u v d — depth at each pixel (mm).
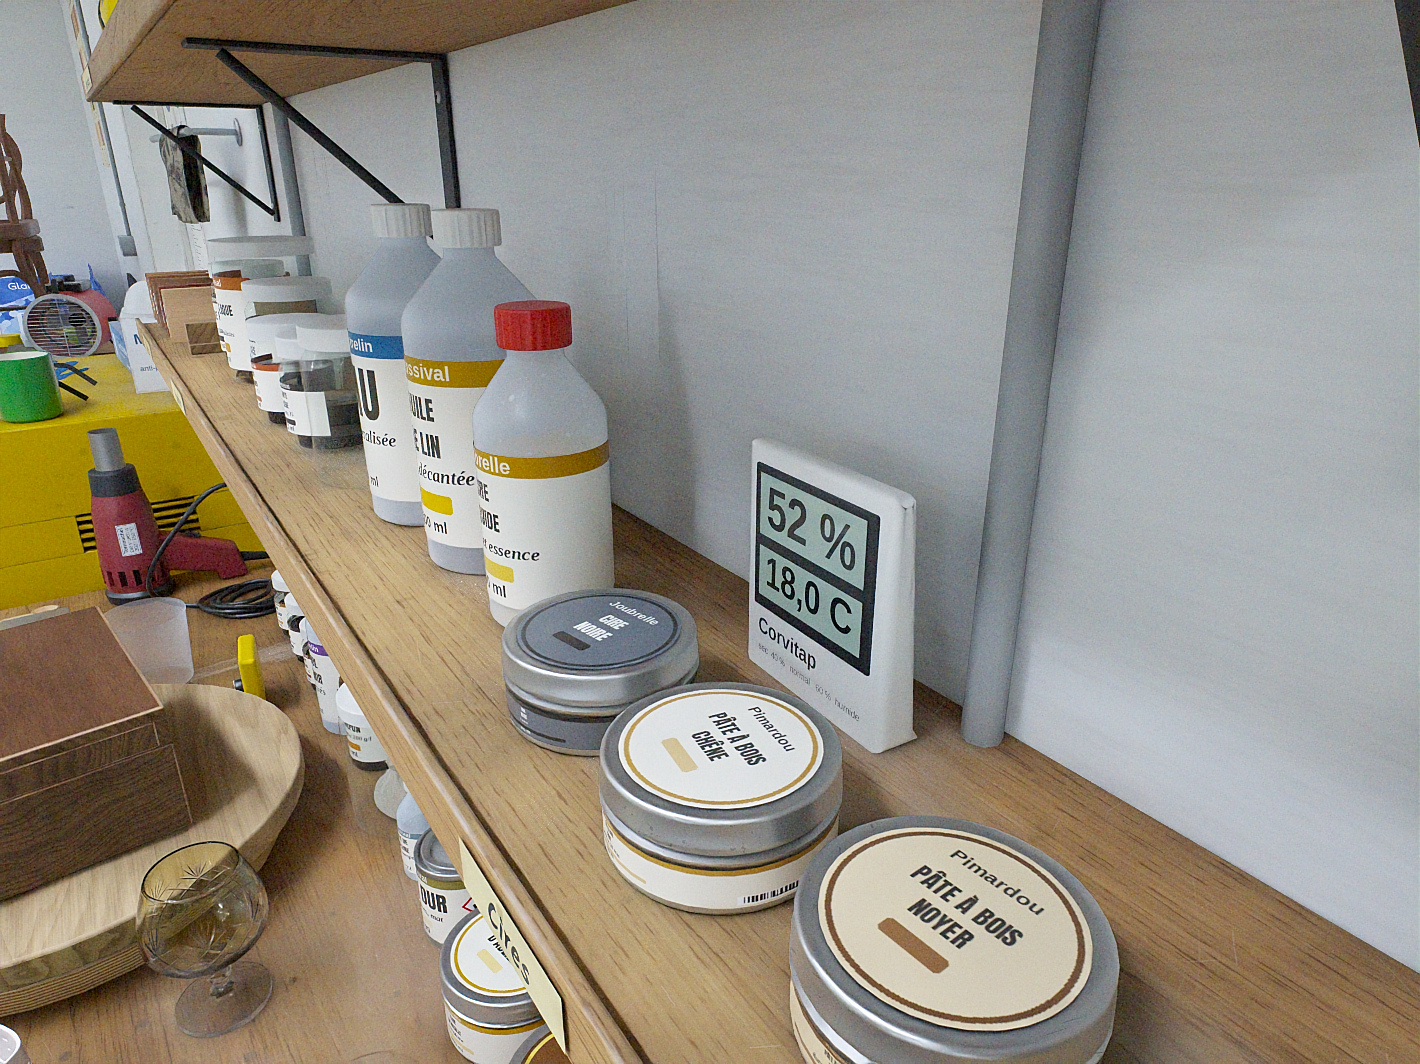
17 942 668
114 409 1439
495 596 428
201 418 765
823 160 376
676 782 270
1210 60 247
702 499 508
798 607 363
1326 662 254
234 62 612
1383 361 228
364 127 879
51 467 1363
